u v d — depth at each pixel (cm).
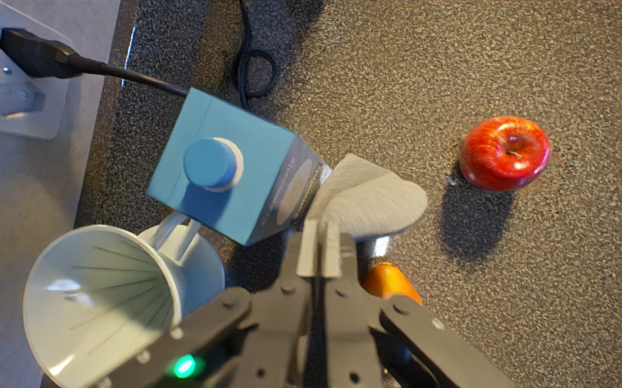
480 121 32.3
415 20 33.3
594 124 30.7
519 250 31.8
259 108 36.0
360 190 20.1
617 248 30.4
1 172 21.6
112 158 28.4
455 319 32.7
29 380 27.5
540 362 31.5
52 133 23.6
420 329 8.2
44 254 19.6
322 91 34.9
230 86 36.5
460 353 7.6
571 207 31.0
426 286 33.1
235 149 16.6
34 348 19.7
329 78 34.7
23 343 26.1
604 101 30.6
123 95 28.0
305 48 35.2
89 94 26.7
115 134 28.1
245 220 16.6
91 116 27.4
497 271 32.1
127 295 24.6
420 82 33.3
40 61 19.5
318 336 34.9
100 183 27.8
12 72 20.0
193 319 8.6
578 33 31.0
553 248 31.3
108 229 18.9
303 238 12.1
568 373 31.1
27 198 23.7
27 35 19.6
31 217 24.3
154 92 31.7
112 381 7.1
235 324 8.8
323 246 11.6
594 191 30.7
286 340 7.5
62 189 26.3
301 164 20.6
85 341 21.5
